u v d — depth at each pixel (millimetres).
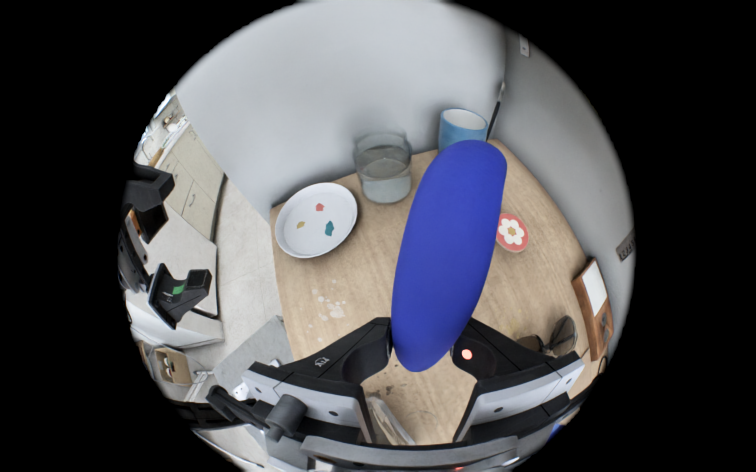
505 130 331
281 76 172
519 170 322
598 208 169
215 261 1205
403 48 181
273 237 318
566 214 260
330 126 274
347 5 93
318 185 331
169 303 95
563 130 181
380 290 260
